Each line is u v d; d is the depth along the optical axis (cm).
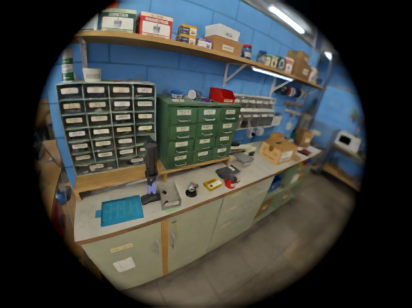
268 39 113.6
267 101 137.1
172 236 79.6
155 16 55.2
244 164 122.2
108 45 65.6
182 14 75.2
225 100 92.0
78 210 62.5
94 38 49.8
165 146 82.2
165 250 85.8
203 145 93.9
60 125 69.4
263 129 160.5
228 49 78.6
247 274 118.4
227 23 90.6
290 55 121.7
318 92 501.5
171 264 101.6
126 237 64.0
